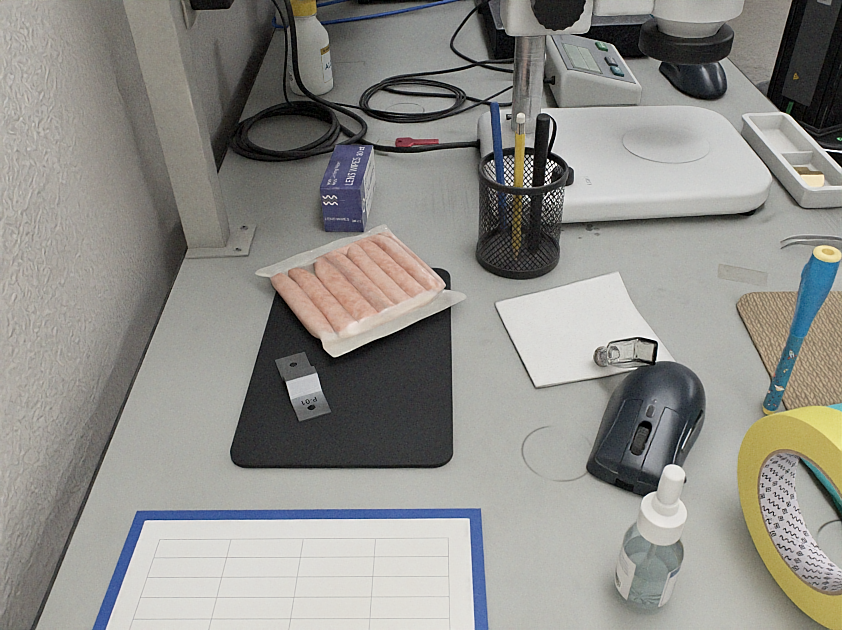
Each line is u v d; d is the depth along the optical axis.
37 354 0.527
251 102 1.062
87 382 0.604
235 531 0.495
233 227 0.793
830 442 0.386
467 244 0.759
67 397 0.570
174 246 0.832
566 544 0.481
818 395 0.575
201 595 0.459
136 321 0.713
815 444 0.398
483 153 0.854
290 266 0.738
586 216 0.764
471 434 0.558
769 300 0.669
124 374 0.680
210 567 0.474
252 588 0.462
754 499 0.463
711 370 0.604
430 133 0.965
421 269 0.690
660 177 0.782
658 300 0.678
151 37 0.630
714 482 0.516
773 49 3.557
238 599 0.456
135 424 0.576
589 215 0.763
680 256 0.731
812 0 2.155
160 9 0.616
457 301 0.685
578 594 0.454
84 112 0.617
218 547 0.486
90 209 0.622
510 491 0.516
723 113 0.986
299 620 0.444
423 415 0.568
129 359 0.693
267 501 0.515
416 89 1.082
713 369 0.605
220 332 0.660
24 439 0.506
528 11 0.720
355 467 0.535
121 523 0.504
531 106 0.795
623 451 0.508
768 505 0.456
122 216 0.688
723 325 0.647
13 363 0.496
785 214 0.786
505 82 1.092
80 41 0.614
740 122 0.963
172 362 0.631
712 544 0.478
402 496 0.515
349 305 0.652
